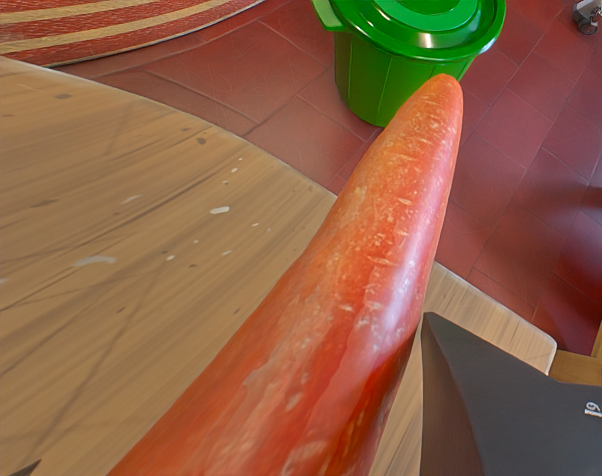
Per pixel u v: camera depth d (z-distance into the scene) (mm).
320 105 947
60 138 146
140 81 839
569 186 1175
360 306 79
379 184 97
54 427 129
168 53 872
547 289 1011
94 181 143
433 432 75
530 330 177
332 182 888
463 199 1010
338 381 73
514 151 1139
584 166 1233
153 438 73
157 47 871
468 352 78
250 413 69
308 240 153
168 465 69
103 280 136
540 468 53
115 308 135
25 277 135
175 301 137
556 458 55
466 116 1116
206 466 67
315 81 965
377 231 89
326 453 70
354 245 86
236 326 139
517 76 1263
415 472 145
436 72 748
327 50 1012
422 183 102
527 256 1024
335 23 645
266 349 74
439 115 119
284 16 1000
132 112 152
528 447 56
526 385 68
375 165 101
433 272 169
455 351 79
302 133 902
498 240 1006
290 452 68
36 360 131
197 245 142
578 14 1458
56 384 130
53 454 128
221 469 67
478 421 60
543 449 56
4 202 139
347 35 699
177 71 862
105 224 140
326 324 75
